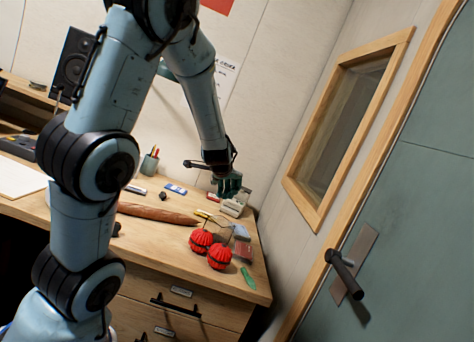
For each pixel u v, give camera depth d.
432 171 0.506
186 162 0.836
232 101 1.471
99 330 0.521
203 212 1.240
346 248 0.674
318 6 1.397
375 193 0.648
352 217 0.689
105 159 0.393
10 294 1.375
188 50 0.479
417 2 0.774
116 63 0.383
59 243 0.449
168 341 0.893
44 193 0.895
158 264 0.818
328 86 1.236
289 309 0.825
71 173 0.373
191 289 0.858
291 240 1.003
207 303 0.870
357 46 1.107
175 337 0.891
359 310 0.549
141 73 0.411
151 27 0.384
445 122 0.517
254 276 0.937
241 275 0.912
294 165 1.301
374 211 0.627
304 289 0.763
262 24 1.403
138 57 0.394
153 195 1.227
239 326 0.892
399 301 0.464
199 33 0.486
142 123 1.473
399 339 0.434
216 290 0.862
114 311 0.862
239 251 1.017
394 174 0.609
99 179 0.396
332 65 1.327
